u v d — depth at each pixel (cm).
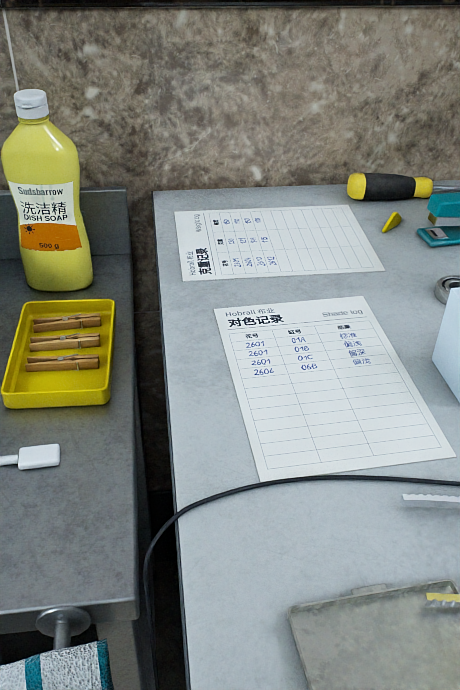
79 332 71.9
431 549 42.6
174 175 81.9
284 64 75.3
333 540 43.0
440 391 54.4
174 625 121.5
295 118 79.4
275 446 49.2
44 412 62.7
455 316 52.6
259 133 80.0
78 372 66.8
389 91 78.8
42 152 67.5
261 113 78.5
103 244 84.1
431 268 69.3
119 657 54.0
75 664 44.5
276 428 50.6
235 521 44.0
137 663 55.2
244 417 51.4
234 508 44.8
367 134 81.8
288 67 75.6
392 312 63.0
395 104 79.9
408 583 40.7
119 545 51.6
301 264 69.2
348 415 51.9
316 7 72.0
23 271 81.7
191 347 58.2
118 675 55.9
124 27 70.8
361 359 57.3
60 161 68.5
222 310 62.5
